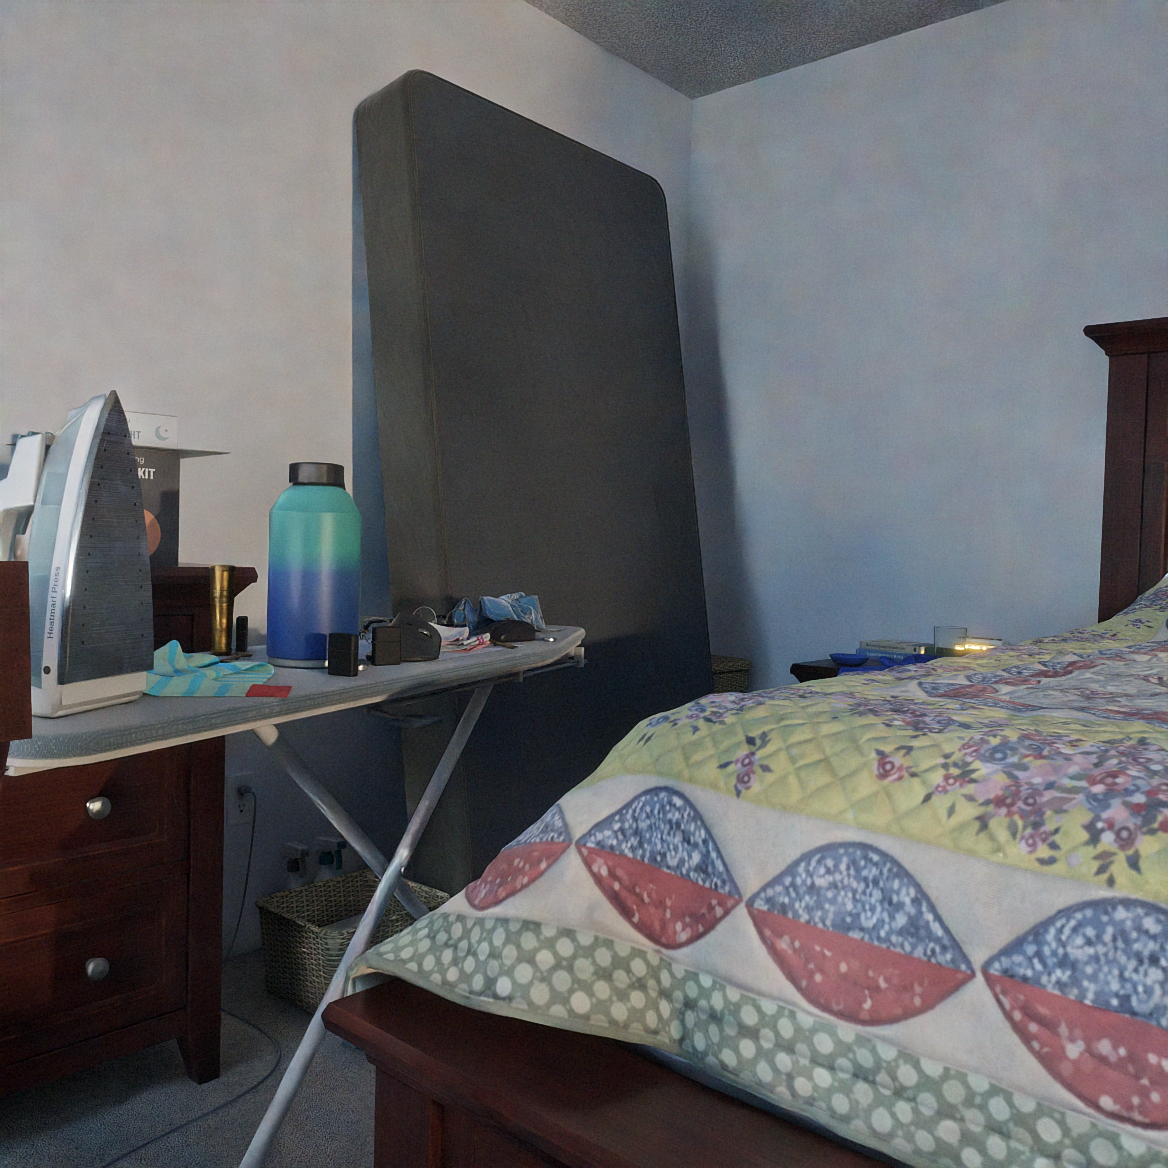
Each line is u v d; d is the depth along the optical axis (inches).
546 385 100.65
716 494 134.14
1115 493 96.62
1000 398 110.22
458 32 105.93
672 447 115.22
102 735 33.66
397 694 50.24
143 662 38.68
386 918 80.68
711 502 134.66
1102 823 24.95
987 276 111.05
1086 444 104.57
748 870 29.77
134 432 65.65
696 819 31.27
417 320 90.22
